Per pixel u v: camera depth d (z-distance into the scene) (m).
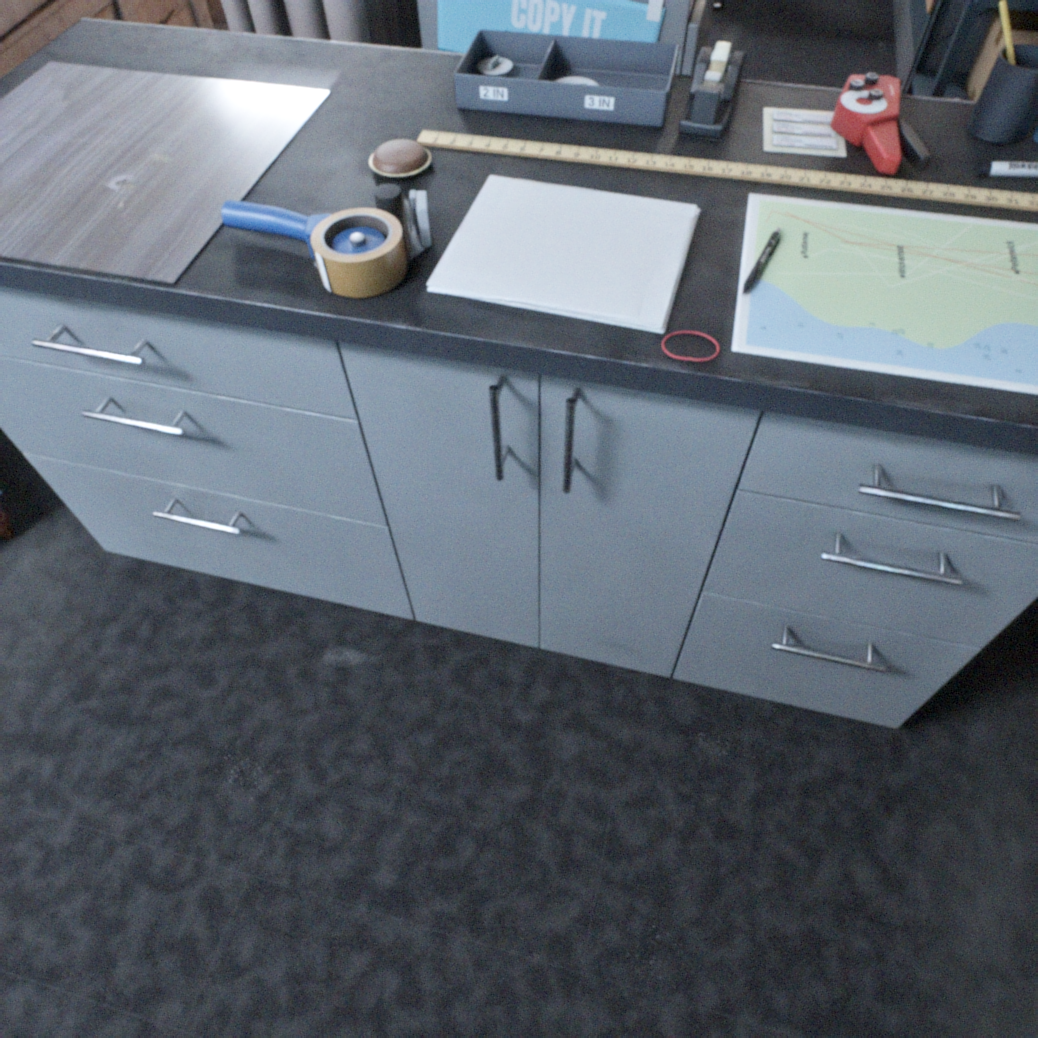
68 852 1.398
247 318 0.906
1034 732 1.484
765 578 1.118
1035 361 0.797
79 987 1.273
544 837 1.393
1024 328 0.827
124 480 1.381
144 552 1.617
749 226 0.947
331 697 1.561
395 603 1.505
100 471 1.376
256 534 1.419
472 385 0.947
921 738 1.482
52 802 1.451
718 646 1.315
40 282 0.949
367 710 1.543
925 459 0.856
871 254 0.909
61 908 1.343
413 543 1.298
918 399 0.770
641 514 1.071
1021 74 0.976
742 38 3.254
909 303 0.856
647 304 0.853
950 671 1.192
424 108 1.140
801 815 1.405
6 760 1.501
